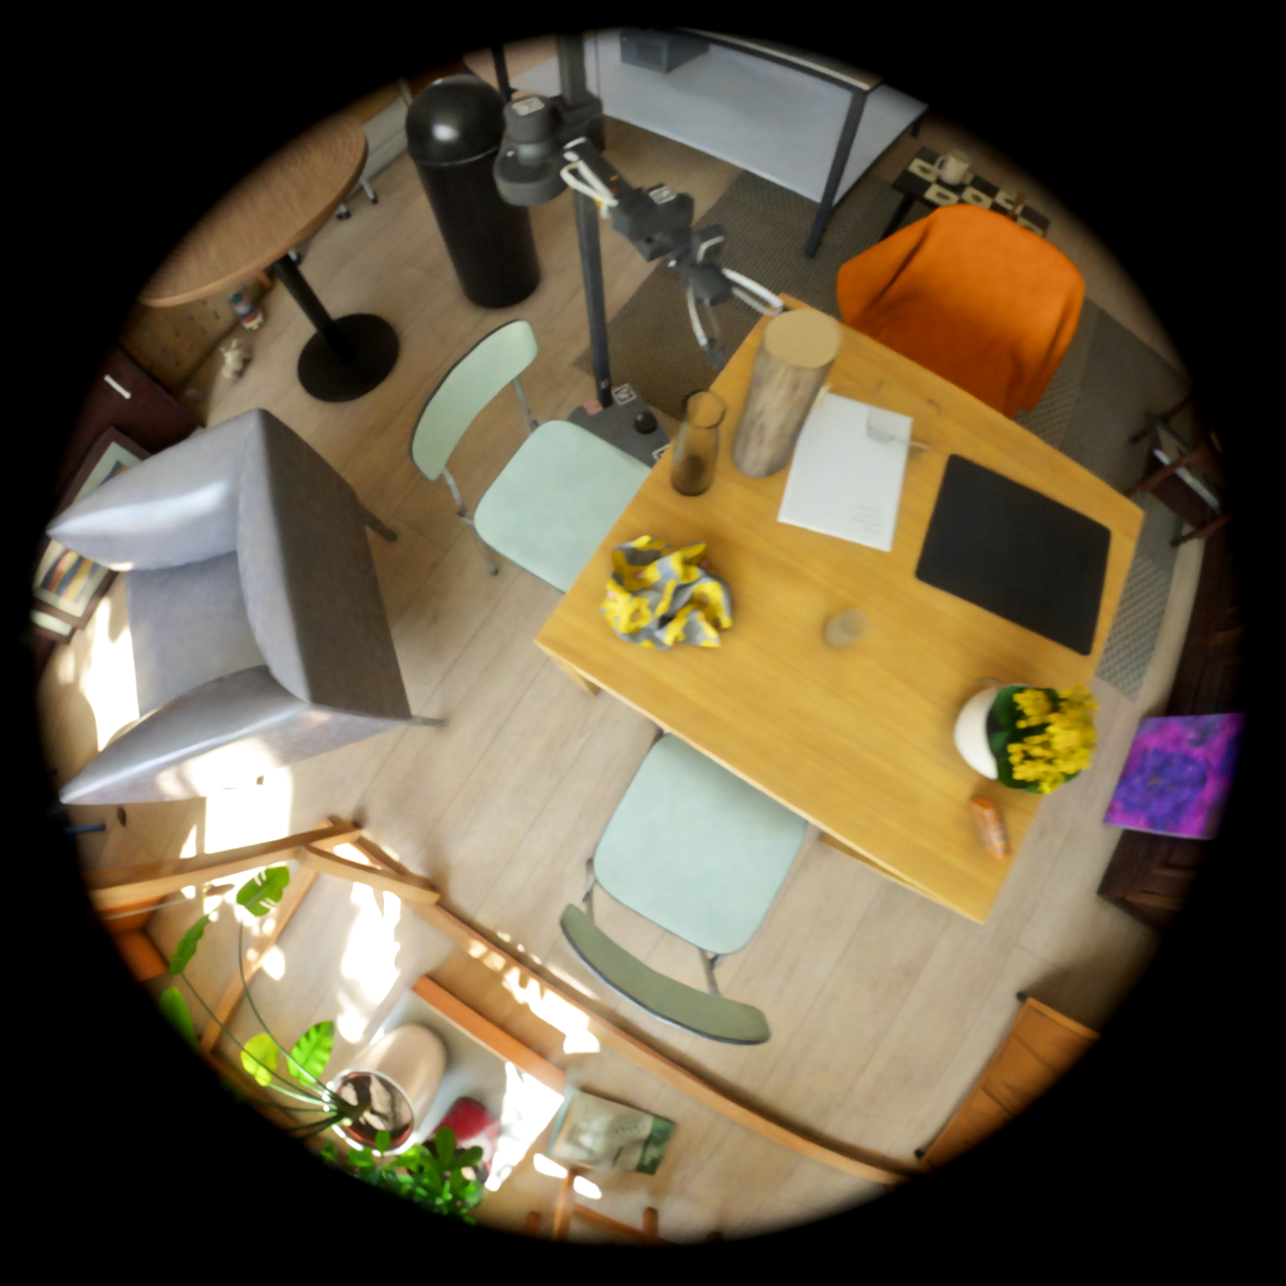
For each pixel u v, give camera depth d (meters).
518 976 1.423
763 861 1.098
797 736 0.871
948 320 1.302
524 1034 1.427
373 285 1.982
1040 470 0.977
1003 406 1.315
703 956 1.138
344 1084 1.050
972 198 1.599
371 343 1.893
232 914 1.487
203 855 0.941
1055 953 1.457
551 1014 1.441
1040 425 1.838
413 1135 0.989
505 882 1.520
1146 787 1.449
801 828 1.115
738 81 1.969
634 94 1.936
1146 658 1.649
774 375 0.720
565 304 1.947
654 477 0.970
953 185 1.611
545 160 0.803
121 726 1.609
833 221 2.044
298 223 1.103
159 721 0.926
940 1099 1.369
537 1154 1.348
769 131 1.878
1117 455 1.817
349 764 1.590
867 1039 1.418
